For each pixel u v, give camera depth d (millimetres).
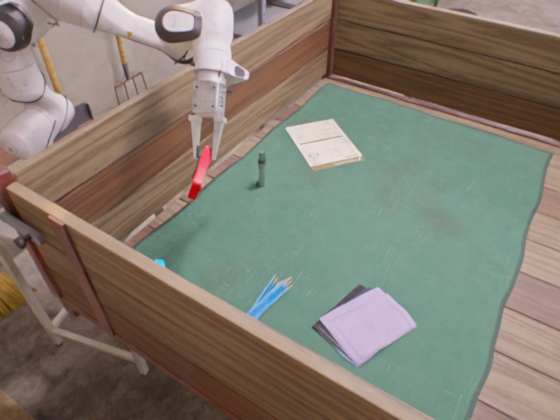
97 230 824
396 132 1800
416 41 1815
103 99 2454
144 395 1821
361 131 1802
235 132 1637
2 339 1996
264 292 1219
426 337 1123
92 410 1773
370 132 1798
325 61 2068
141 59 2577
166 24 996
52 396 1811
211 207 1463
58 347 1973
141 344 1032
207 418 1758
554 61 1585
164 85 1233
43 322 1834
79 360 1929
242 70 1065
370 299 1191
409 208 1472
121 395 1820
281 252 1325
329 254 1322
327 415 697
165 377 1879
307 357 644
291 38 1723
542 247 1352
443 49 1775
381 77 1995
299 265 1290
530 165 1651
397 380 1039
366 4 1837
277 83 1764
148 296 819
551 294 1224
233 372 811
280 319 1157
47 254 1023
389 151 1704
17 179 957
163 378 1876
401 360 1076
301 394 704
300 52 1828
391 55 1909
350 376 623
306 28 1794
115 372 1892
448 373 1052
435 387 1027
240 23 2913
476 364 1069
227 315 694
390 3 1782
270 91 1744
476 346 1104
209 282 1241
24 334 2017
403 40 1842
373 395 604
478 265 1296
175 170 1418
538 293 1226
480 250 1339
